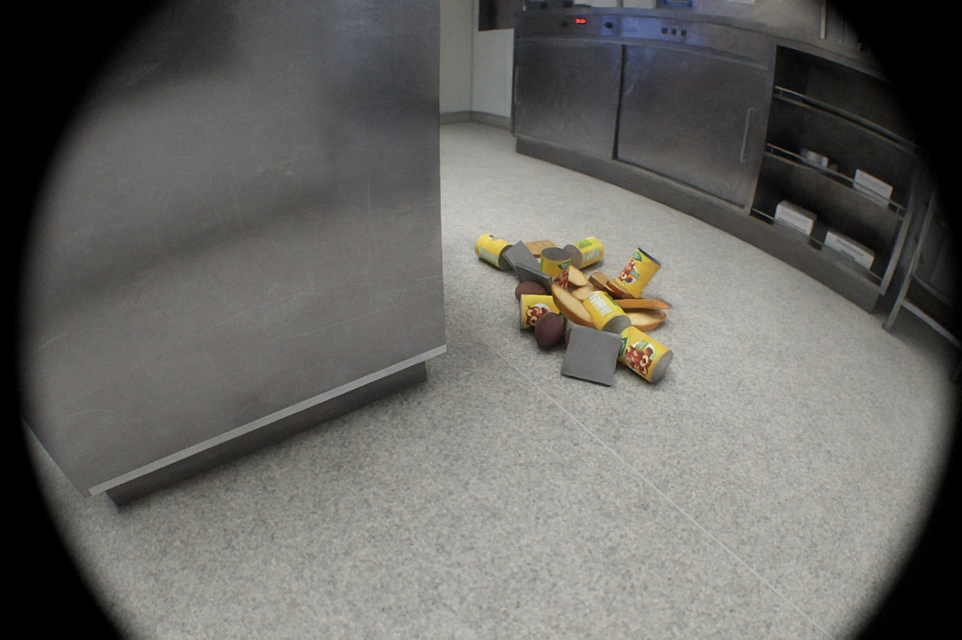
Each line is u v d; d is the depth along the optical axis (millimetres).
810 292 1185
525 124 2286
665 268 1237
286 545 509
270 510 553
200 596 409
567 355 830
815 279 1274
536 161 2297
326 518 556
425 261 640
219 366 506
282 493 582
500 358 871
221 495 559
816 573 437
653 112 1621
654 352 780
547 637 427
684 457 660
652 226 1530
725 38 1143
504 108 3227
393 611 450
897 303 947
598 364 814
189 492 550
